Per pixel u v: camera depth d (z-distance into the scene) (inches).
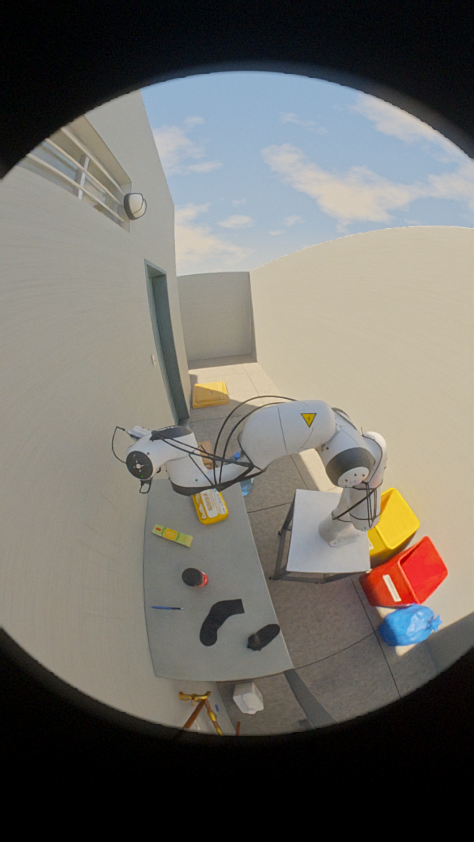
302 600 32.59
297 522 30.22
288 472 75.32
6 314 4.74
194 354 192.20
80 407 16.29
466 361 18.68
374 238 30.49
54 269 8.92
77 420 15.45
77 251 11.55
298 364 97.17
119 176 12.23
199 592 17.16
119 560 14.79
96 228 13.34
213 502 29.39
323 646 17.60
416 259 22.19
